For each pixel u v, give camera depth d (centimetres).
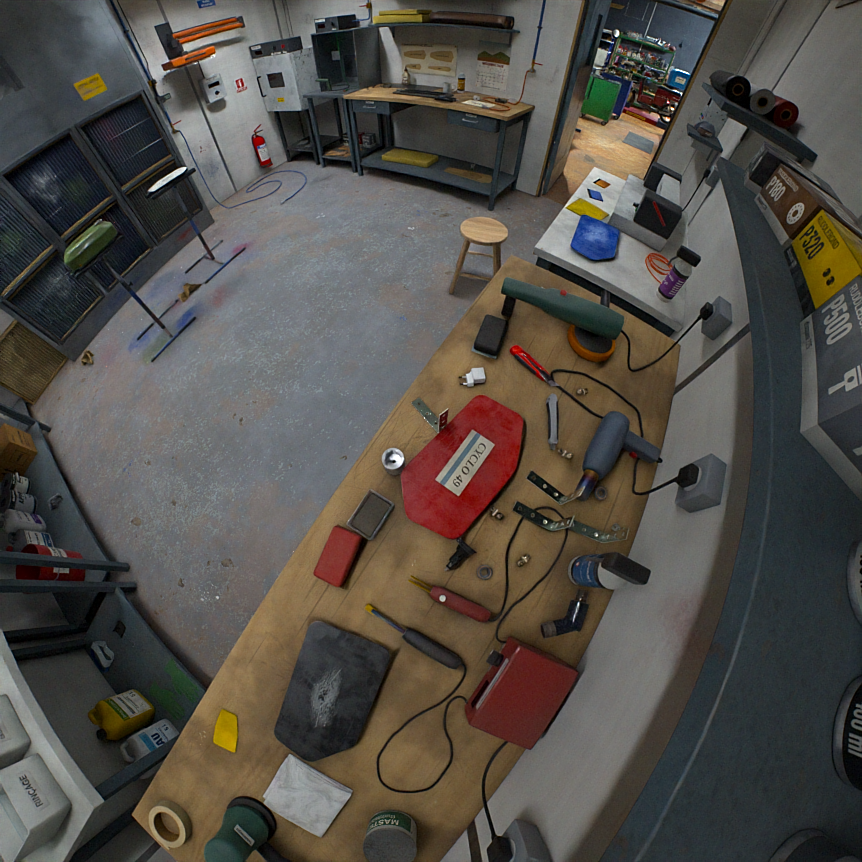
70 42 71.4
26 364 158.9
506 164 257.0
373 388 180.8
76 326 179.4
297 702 48.5
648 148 393.2
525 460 72.2
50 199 116.4
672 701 28.2
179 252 241.1
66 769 33.3
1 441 118.4
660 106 456.6
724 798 6.8
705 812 6.7
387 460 68.7
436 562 63.4
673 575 45.2
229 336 196.0
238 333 196.9
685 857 5.9
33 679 65.2
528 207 261.4
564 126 204.7
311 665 52.0
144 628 108.9
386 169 263.3
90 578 114.5
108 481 152.7
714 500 42.3
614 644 48.7
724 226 77.8
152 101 134.4
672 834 6.5
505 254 229.5
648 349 86.2
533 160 240.0
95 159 127.6
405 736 48.4
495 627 58.2
